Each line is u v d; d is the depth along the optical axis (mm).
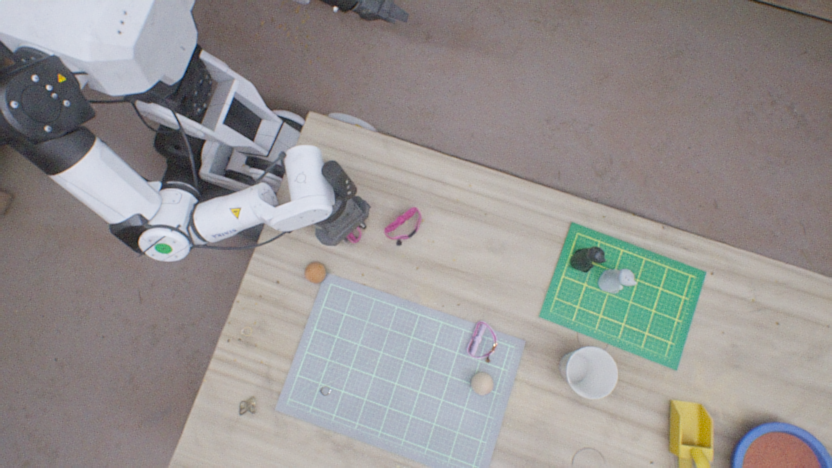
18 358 1972
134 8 800
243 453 1111
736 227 2032
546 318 1149
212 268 2022
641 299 1154
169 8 870
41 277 2022
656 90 2126
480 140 2098
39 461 1912
